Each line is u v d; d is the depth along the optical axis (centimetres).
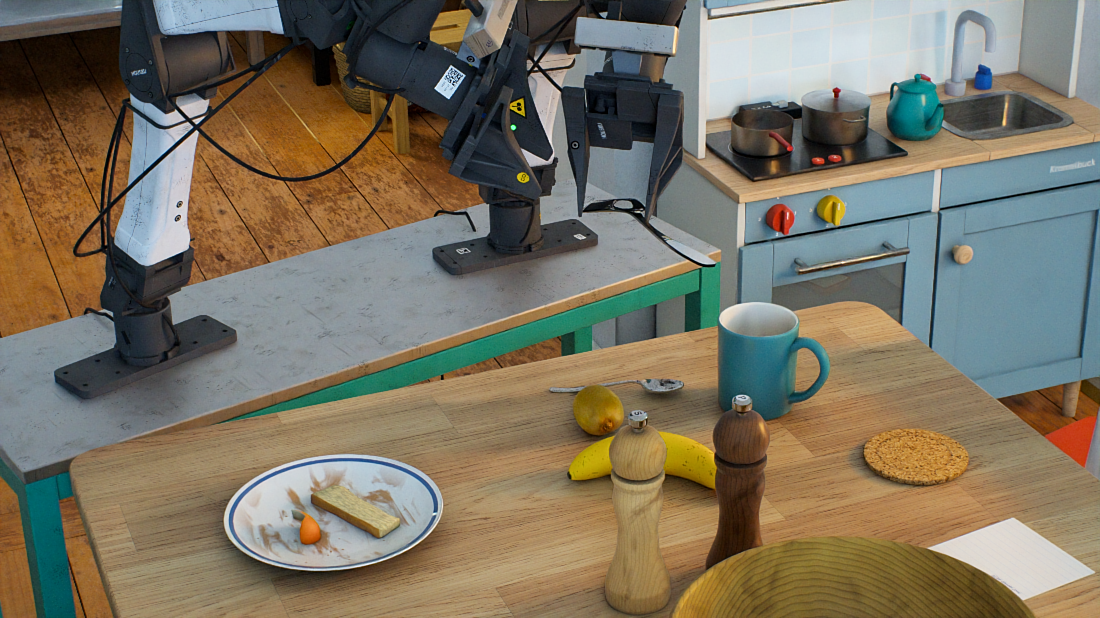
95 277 408.7
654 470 157.7
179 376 208.9
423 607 164.7
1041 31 336.6
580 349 266.2
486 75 168.0
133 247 201.2
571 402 197.3
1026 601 163.7
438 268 233.2
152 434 198.3
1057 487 180.4
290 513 177.7
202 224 433.6
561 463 186.2
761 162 306.3
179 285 207.3
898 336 209.4
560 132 372.4
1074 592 164.8
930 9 333.4
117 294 204.7
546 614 163.4
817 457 186.3
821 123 310.7
